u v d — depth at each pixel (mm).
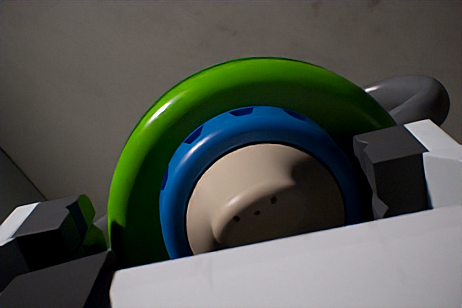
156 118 105
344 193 97
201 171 95
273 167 82
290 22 216
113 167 264
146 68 243
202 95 103
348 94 105
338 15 209
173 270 52
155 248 109
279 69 104
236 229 73
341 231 52
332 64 216
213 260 52
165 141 105
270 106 104
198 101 103
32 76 264
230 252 53
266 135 94
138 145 105
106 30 244
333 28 211
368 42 209
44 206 102
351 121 106
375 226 51
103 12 241
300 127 95
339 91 105
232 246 76
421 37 202
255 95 104
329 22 211
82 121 262
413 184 85
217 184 85
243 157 89
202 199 90
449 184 80
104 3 240
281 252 50
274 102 104
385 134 94
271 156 88
